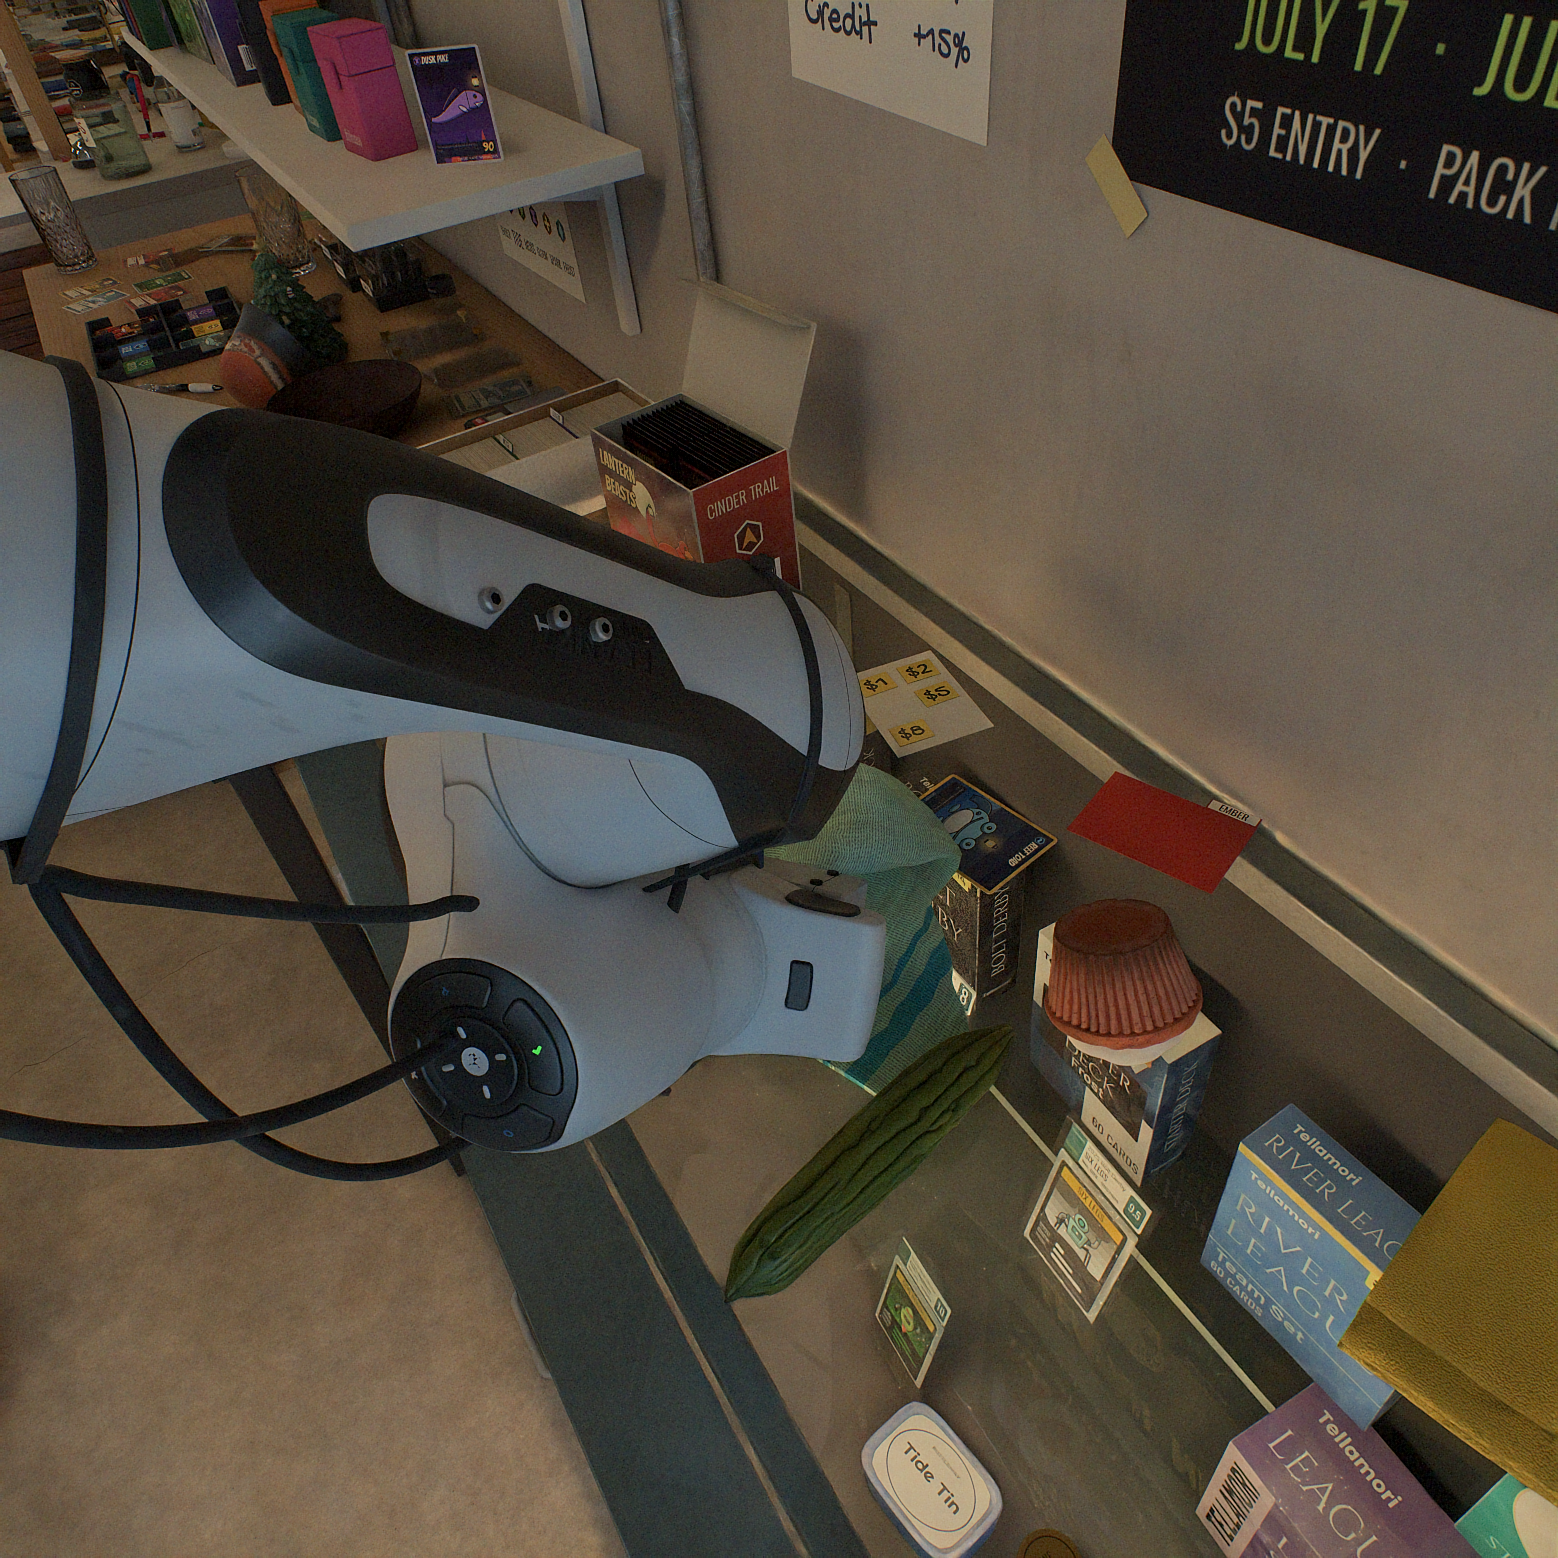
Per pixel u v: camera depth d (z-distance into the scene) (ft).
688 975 1.365
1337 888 2.182
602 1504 4.294
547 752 1.244
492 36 4.131
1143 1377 3.221
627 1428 1.603
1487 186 1.428
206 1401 4.714
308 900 4.039
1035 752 2.801
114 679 0.717
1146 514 2.212
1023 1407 3.195
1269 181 1.684
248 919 6.706
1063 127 1.993
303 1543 4.298
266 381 4.572
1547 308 1.426
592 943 1.260
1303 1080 2.413
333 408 4.550
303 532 0.760
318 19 3.473
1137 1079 2.516
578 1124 1.220
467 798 1.273
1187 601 2.213
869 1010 1.585
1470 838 1.867
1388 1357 1.511
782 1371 3.328
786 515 2.884
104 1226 5.343
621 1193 1.867
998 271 2.293
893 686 2.709
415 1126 5.570
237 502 0.734
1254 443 1.916
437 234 5.931
